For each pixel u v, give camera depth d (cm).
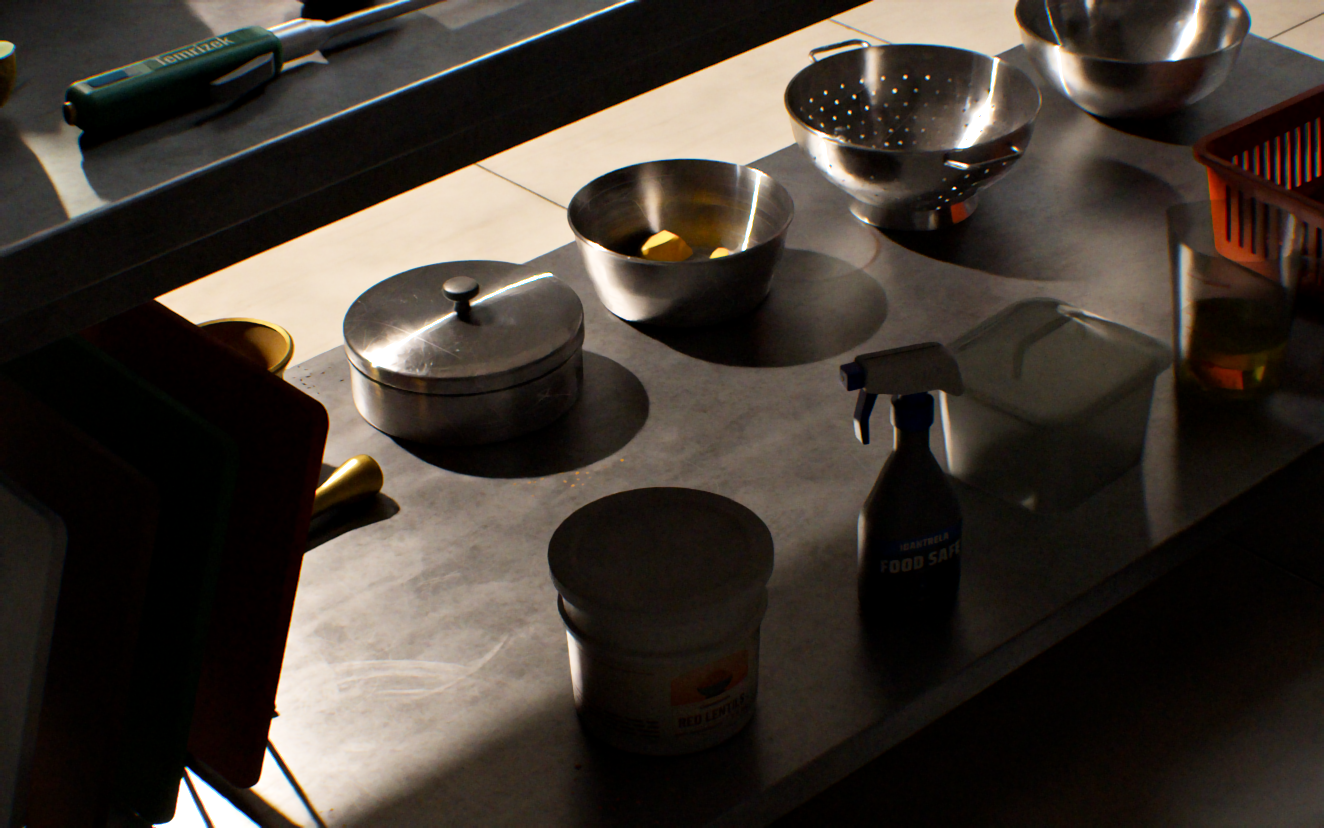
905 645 218.9
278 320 311.2
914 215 275.8
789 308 264.3
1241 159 270.4
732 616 203.3
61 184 144.3
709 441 245.1
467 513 237.0
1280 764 238.6
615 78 166.9
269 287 317.7
